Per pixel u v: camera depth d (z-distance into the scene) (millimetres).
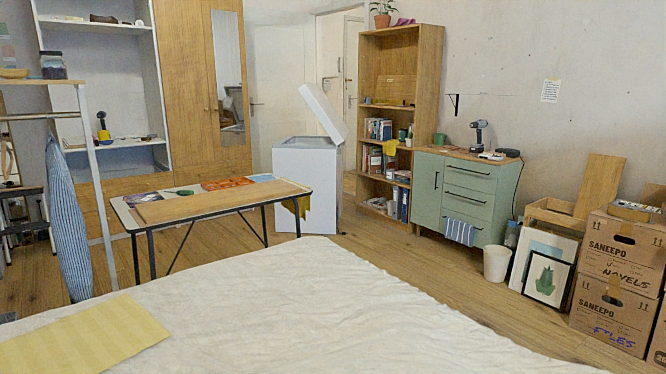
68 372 947
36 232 3219
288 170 3114
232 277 1417
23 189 2813
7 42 2858
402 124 3469
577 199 2338
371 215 3641
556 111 2423
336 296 1298
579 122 2329
